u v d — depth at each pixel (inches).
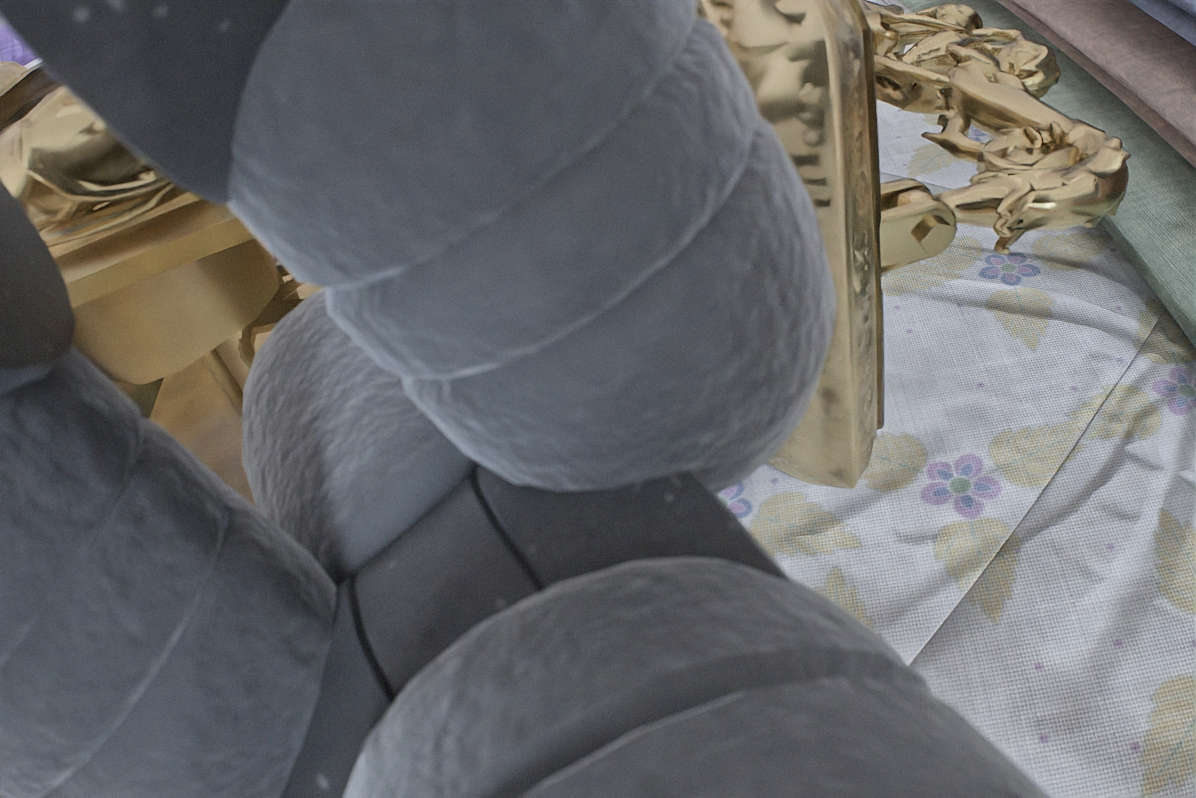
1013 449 4.40
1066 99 5.79
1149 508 3.85
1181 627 3.36
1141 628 3.44
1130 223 4.60
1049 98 5.86
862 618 3.98
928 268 5.71
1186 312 4.02
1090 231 5.48
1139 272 5.04
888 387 5.02
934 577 4.01
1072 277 5.20
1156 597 3.51
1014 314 5.13
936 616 3.86
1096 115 5.51
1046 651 3.54
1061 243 5.48
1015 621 3.70
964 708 3.49
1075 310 4.98
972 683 3.56
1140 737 3.10
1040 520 4.03
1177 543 3.66
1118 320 4.81
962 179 6.37
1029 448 4.37
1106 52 4.64
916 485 4.44
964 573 3.97
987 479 4.32
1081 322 4.90
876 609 3.99
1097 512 3.94
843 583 4.16
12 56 26.28
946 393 4.84
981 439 4.52
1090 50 4.79
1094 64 5.10
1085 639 3.51
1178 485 3.87
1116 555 3.74
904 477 4.51
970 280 5.49
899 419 4.81
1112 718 3.21
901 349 5.22
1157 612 3.46
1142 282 4.97
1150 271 4.63
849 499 4.52
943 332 5.21
